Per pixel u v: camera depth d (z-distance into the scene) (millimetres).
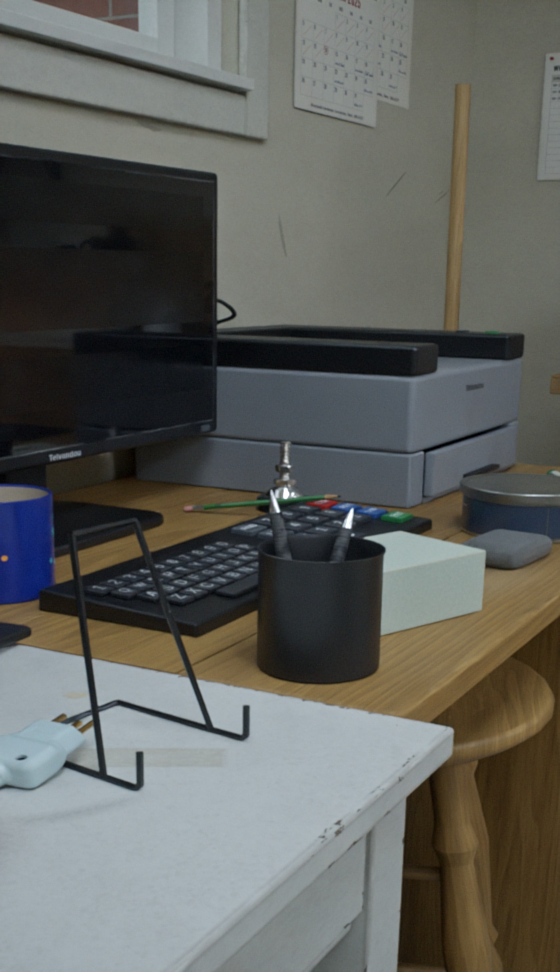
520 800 1366
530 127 2311
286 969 577
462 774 1013
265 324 1788
